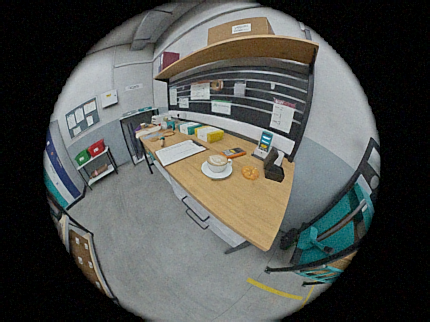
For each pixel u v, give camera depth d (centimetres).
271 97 51.4
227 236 39.9
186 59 53.5
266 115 60.8
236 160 59.7
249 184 44.5
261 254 75.2
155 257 67.5
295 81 33.5
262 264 64.8
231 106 76.4
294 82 34.4
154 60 115.9
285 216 85.2
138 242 75.9
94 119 94.0
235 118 79.7
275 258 67.1
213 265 69.4
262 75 46.0
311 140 46.7
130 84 122.1
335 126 28.0
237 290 43.3
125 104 139.8
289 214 80.6
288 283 33.6
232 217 31.8
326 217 36.6
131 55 74.7
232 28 19.1
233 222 30.3
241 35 21.2
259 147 60.8
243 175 48.3
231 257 76.6
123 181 150.4
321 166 45.8
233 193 40.4
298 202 69.5
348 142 22.3
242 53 39.5
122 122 154.5
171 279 50.5
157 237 88.0
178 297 33.4
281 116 53.3
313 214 58.2
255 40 20.6
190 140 79.1
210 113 95.1
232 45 30.8
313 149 47.6
